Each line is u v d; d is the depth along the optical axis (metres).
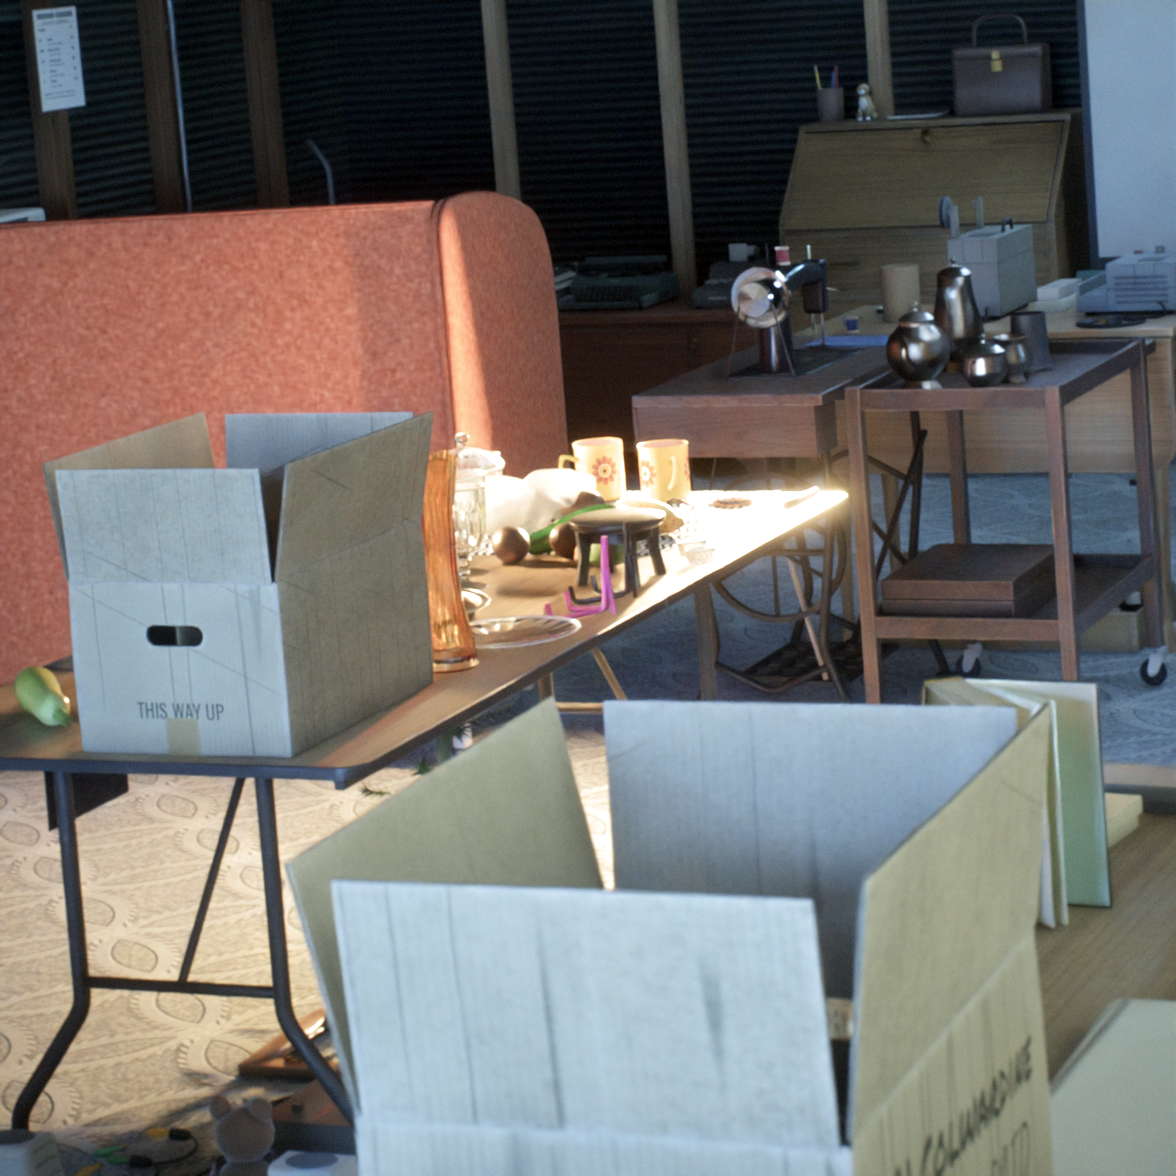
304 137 11.282
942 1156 2.097
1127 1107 2.526
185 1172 5.064
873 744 2.343
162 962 6.086
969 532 7.664
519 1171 2.020
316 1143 4.904
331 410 7.233
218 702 4.407
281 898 4.564
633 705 2.405
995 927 2.205
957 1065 2.129
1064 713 3.092
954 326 7.347
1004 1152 2.217
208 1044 5.625
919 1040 2.056
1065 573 6.908
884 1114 1.992
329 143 11.440
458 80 11.354
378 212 7.155
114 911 6.425
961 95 10.406
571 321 10.663
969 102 10.400
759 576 9.044
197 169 10.664
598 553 5.440
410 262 7.146
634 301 10.785
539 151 11.276
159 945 6.188
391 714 4.578
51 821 5.074
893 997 1.991
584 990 1.976
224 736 4.412
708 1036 1.955
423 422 4.659
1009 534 9.358
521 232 7.605
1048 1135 2.323
